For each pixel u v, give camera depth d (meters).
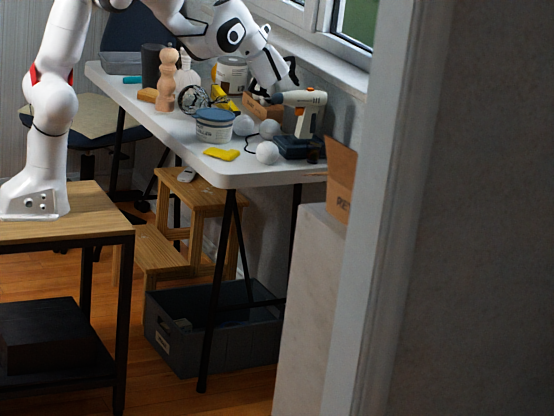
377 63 1.972
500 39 1.977
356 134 3.360
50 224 3.056
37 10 4.516
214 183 3.145
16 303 3.361
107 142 4.221
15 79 4.584
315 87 3.550
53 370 3.215
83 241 3.037
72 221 3.092
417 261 2.083
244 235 4.077
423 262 2.091
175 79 3.759
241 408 3.427
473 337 2.232
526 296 2.260
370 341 2.092
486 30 1.955
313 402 2.428
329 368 2.205
